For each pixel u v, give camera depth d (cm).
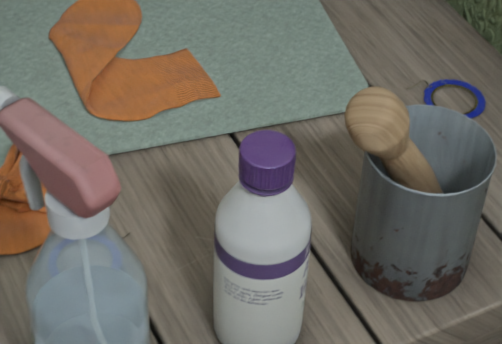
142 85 91.2
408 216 70.7
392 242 72.9
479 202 71.5
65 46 93.2
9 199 79.3
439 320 75.3
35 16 98.1
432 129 76.2
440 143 76.9
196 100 90.6
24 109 58.1
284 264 65.7
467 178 76.8
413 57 96.4
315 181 84.8
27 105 58.4
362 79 93.3
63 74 92.4
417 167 70.6
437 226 71.0
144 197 82.9
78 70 90.9
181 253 79.0
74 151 55.9
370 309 75.8
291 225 64.7
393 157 68.8
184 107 89.9
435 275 74.6
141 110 89.0
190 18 98.7
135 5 99.4
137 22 97.6
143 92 90.6
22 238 78.6
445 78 94.4
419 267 73.8
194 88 90.6
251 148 62.7
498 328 87.0
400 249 73.0
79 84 89.8
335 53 95.8
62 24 96.8
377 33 98.7
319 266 78.5
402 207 70.4
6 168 81.2
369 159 70.9
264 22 98.7
